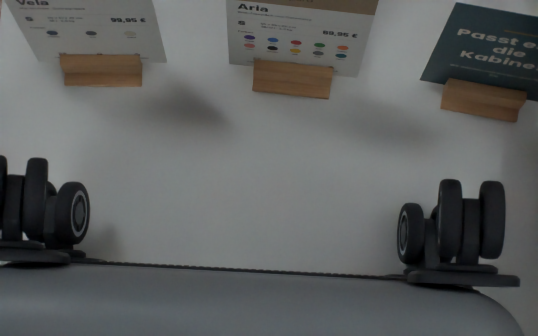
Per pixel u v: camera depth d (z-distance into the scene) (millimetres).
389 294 614
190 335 598
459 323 601
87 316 600
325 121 845
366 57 851
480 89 823
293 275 681
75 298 604
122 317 600
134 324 599
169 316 600
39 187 615
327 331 598
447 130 844
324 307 604
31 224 619
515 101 823
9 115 846
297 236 834
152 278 618
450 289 624
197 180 840
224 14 856
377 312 603
